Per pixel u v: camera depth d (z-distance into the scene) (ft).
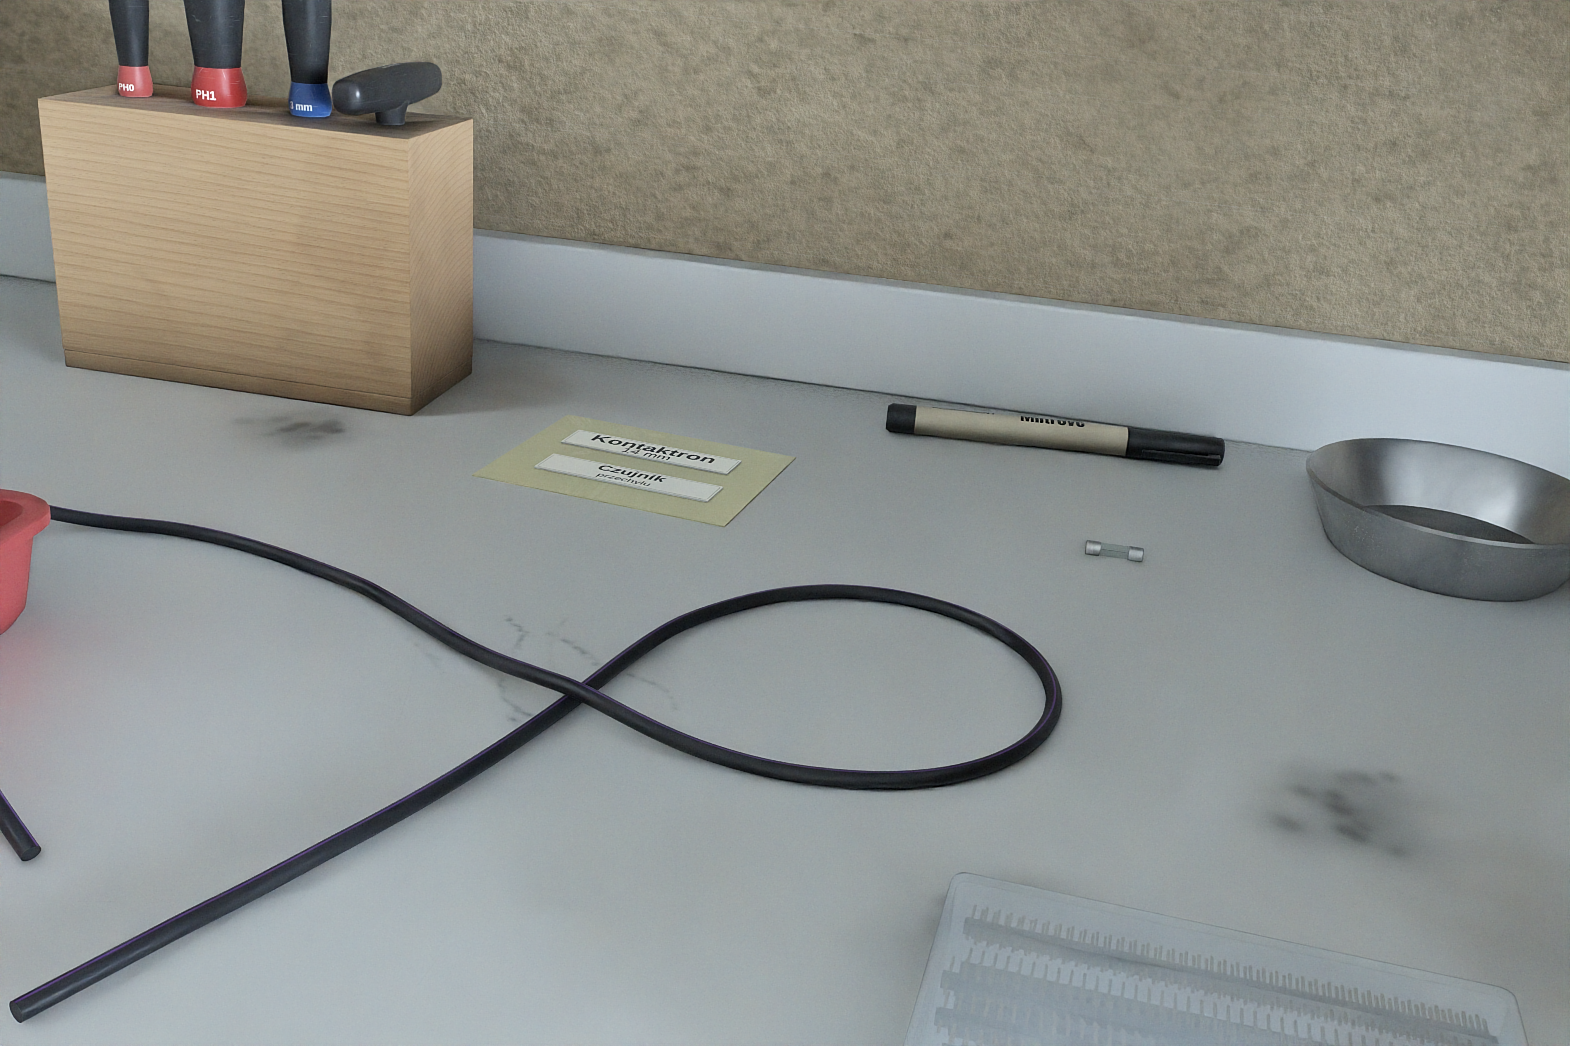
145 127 1.995
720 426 2.125
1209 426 2.228
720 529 1.790
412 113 2.122
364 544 1.677
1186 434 2.121
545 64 2.299
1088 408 2.255
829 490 1.932
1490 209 2.102
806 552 1.748
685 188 2.322
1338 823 1.304
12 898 1.082
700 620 1.544
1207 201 2.174
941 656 1.535
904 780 1.294
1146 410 2.238
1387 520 1.740
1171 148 2.159
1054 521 1.892
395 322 2.021
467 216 2.151
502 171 2.372
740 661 1.493
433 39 2.320
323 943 1.063
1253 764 1.384
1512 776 1.399
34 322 2.330
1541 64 2.026
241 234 2.021
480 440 2.003
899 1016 1.039
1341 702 1.508
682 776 1.295
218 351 2.090
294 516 1.733
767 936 1.107
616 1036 1.001
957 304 2.240
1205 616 1.669
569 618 1.550
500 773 1.278
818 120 2.246
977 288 2.285
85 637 1.438
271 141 1.966
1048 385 2.255
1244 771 1.372
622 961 1.070
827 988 1.060
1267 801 1.328
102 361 2.134
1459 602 1.756
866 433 2.144
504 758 1.300
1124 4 2.105
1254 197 2.159
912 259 2.290
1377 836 1.289
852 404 2.259
